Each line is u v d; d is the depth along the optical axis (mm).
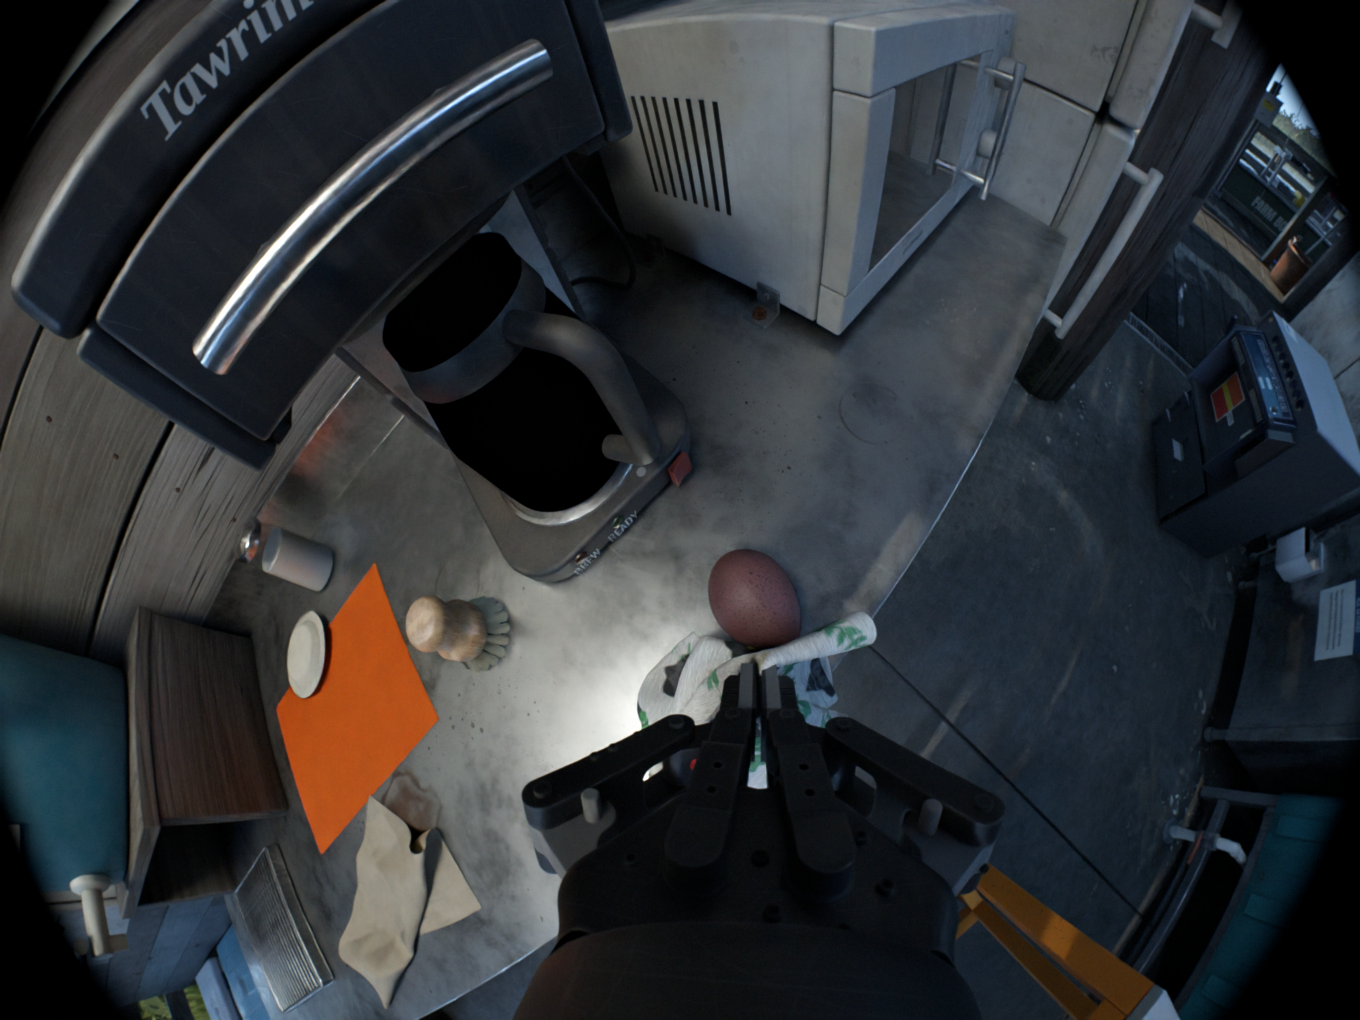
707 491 340
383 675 341
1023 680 873
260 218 63
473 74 58
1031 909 259
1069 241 370
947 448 304
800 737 104
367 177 57
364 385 414
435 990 204
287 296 82
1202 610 689
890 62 150
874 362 351
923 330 353
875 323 368
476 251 216
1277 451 343
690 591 311
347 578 403
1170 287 1143
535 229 295
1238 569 652
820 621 281
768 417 353
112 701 158
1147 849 501
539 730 293
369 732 320
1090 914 502
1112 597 853
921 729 915
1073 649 850
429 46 65
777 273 353
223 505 327
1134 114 175
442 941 227
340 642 370
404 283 127
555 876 244
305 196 69
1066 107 244
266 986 190
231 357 56
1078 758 726
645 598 317
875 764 87
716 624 297
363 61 56
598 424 275
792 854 62
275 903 233
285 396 99
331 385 388
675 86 249
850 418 335
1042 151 315
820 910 51
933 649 986
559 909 56
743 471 339
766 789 87
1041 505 1034
